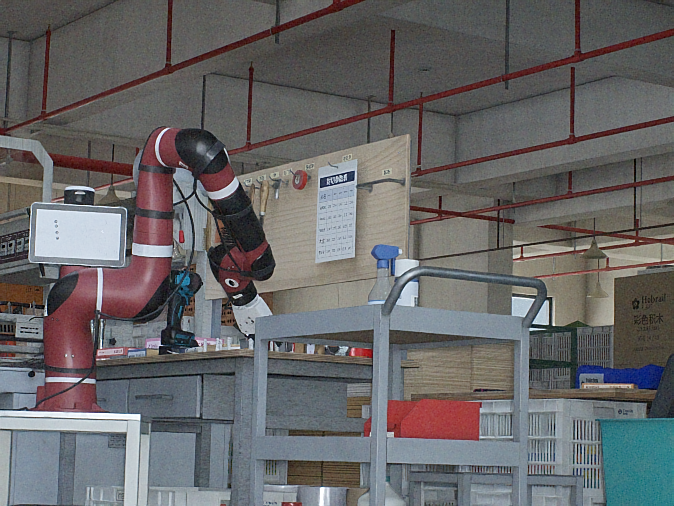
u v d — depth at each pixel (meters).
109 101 12.977
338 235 5.034
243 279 4.560
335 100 15.696
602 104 14.731
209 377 4.682
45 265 6.821
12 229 7.188
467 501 4.360
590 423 6.115
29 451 5.726
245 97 15.138
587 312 24.665
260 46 11.124
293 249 5.306
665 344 10.342
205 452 5.644
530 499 4.759
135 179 6.497
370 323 3.949
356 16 10.312
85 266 4.467
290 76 15.015
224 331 9.075
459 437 4.042
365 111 15.880
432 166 16.275
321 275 5.157
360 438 3.939
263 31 10.195
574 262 24.665
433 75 14.824
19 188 19.813
